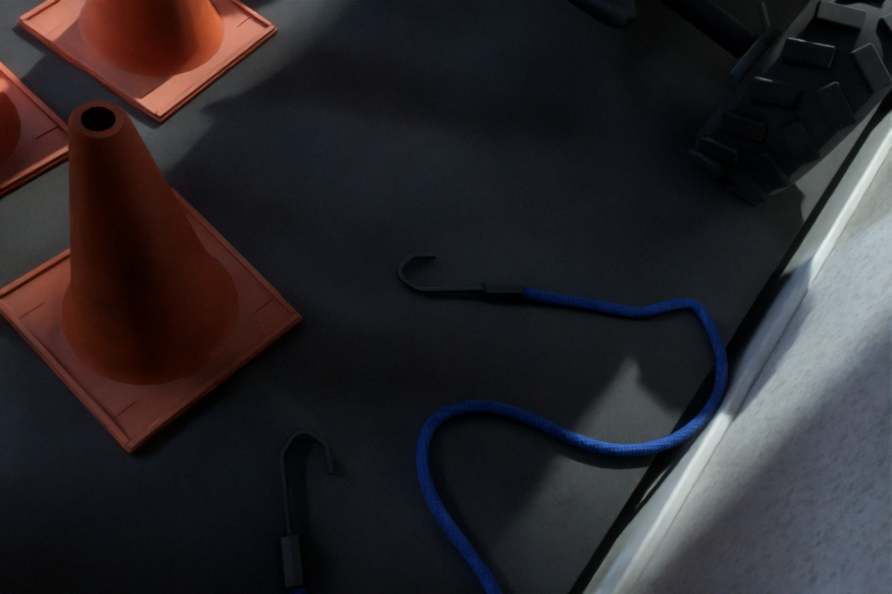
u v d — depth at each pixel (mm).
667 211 566
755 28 700
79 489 377
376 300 468
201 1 491
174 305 367
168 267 344
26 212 437
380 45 568
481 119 560
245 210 474
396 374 449
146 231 317
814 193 616
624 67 628
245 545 385
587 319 502
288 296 454
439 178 525
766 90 467
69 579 358
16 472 373
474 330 476
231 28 533
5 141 444
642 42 649
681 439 470
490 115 564
